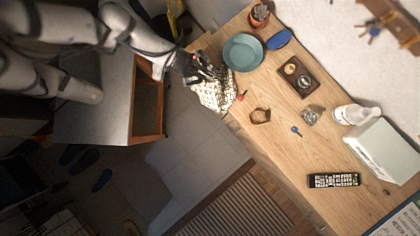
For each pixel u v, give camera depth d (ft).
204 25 5.471
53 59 1.553
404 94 2.032
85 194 5.564
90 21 1.465
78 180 5.589
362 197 2.572
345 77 2.521
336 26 2.104
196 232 5.480
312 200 2.569
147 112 5.713
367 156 2.389
